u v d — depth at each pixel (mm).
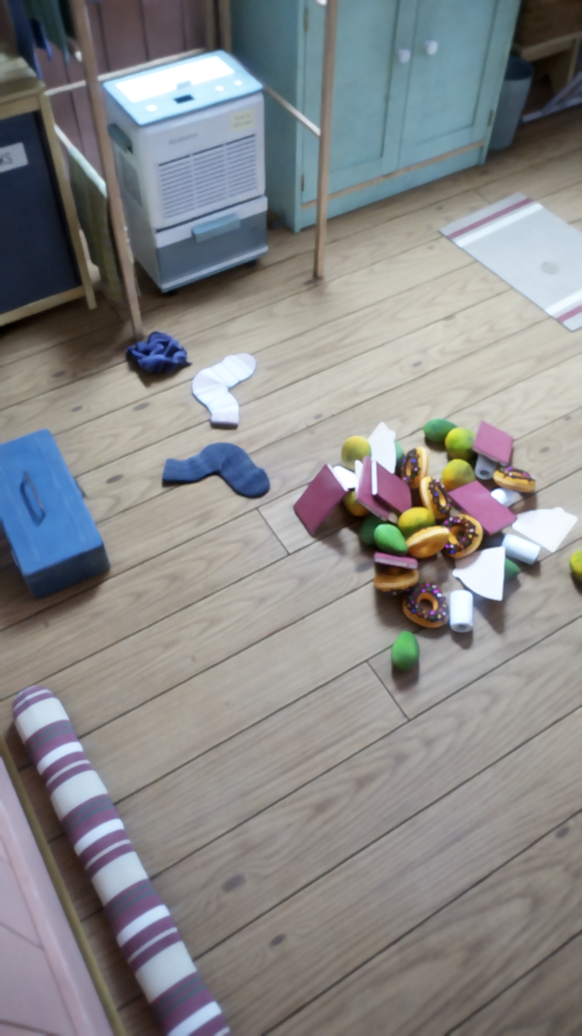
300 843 1452
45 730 1498
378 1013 1301
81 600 1740
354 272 2384
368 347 2199
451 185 2645
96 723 1580
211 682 1631
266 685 1628
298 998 1313
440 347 2201
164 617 1718
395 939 1364
